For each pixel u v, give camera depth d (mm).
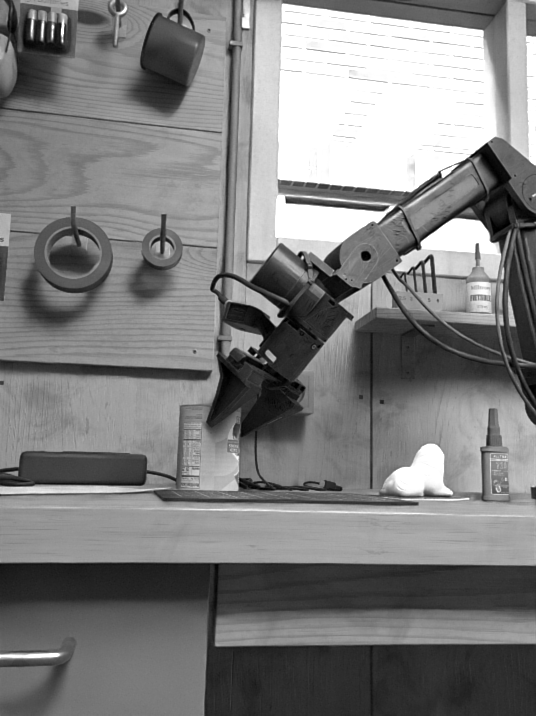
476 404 1136
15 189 1046
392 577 556
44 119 1071
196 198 1092
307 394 1043
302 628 538
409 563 517
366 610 549
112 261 1011
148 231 1070
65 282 973
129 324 1042
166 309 1055
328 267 762
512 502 763
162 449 1039
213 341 1060
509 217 841
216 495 638
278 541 503
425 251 1158
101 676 499
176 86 1116
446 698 1051
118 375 1045
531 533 537
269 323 803
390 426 1105
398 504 612
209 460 764
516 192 820
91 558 480
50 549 477
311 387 1046
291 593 541
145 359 1037
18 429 1009
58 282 971
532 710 1070
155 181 1085
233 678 1004
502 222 866
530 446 1140
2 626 493
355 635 544
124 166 1080
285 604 539
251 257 1105
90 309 1035
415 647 1055
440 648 1061
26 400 1017
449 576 564
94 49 1103
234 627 530
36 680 491
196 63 1077
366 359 1116
